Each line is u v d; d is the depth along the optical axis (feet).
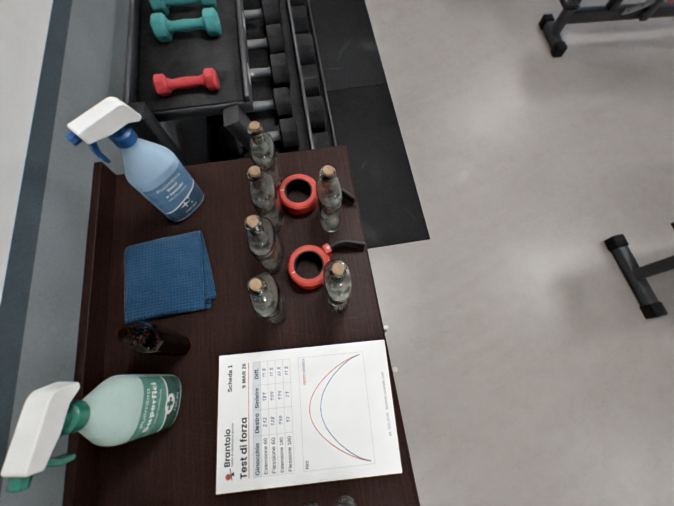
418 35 6.954
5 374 1.402
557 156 5.992
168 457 1.786
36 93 1.806
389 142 6.030
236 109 2.508
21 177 1.630
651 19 7.204
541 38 6.971
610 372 4.771
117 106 1.477
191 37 2.725
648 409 4.614
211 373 1.930
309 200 2.188
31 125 1.739
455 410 4.579
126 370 1.929
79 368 1.776
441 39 6.924
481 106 6.349
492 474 4.331
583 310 5.065
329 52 6.744
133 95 2.465
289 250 2.188
